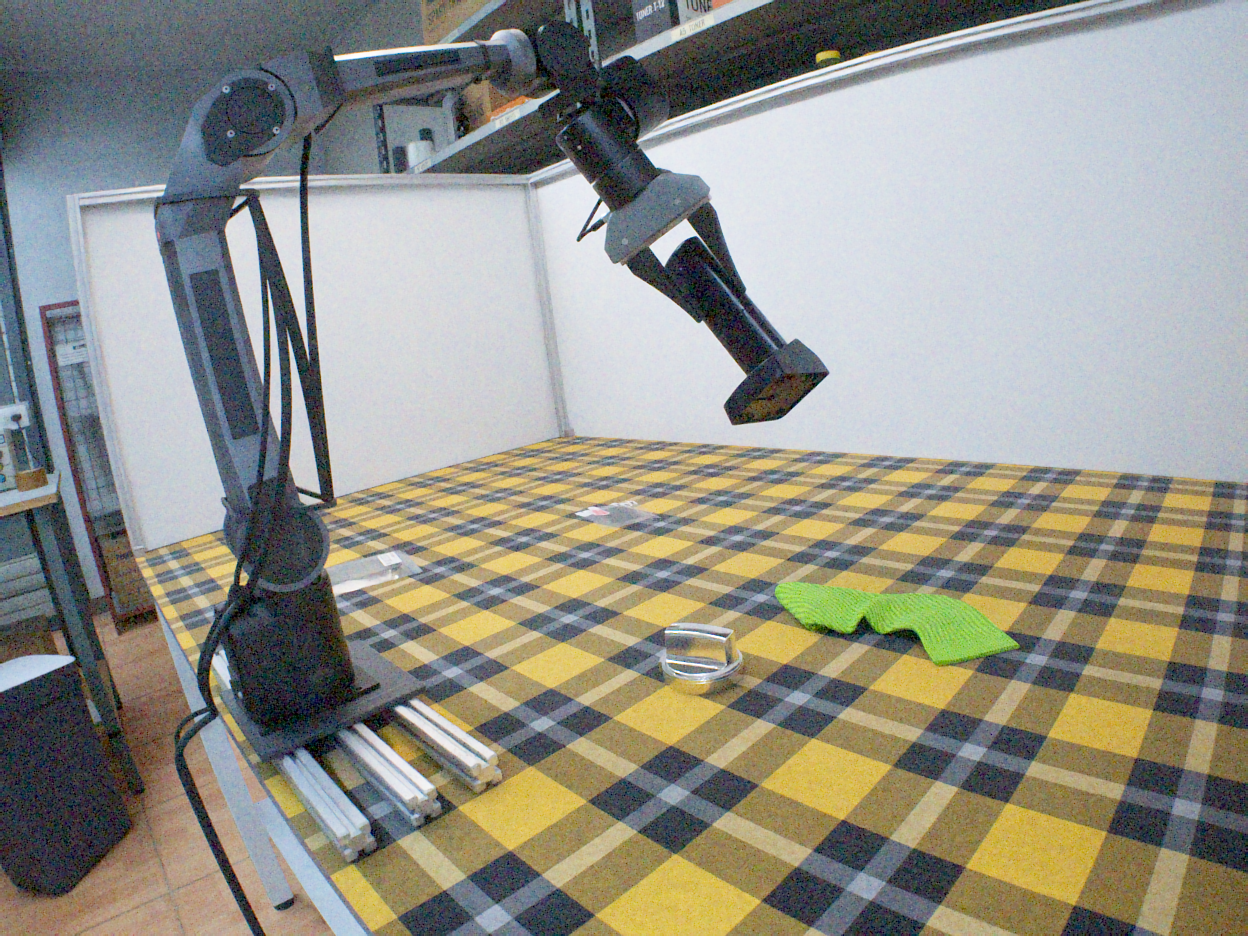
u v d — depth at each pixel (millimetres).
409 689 490
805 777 384
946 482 915
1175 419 774
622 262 653
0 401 1834
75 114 2758
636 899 309
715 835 347
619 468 1259
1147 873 257
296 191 1212
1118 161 745
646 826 361
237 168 396
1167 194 713
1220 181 663
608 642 590
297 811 394
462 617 679
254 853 1175
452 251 1454
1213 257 693
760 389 607
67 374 2908
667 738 442
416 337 1416
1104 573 569
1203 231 694
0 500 1448
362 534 1030
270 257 379
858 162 1009
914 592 602
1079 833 294
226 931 1147
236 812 1153
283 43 3164
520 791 404
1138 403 806
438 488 1285
